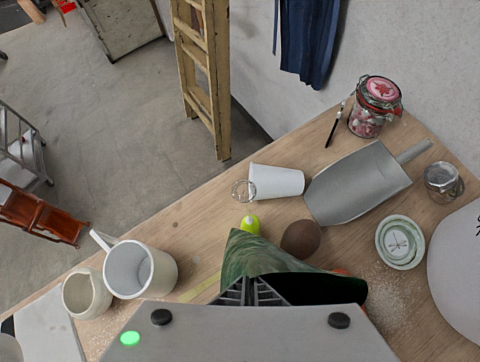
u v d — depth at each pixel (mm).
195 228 417
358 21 489
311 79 762
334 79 693
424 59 404
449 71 372
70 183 1553
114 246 312
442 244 316
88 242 1342
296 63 774
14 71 2541
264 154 470
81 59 2324
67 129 1811
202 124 1649
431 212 383
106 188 1500
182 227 420
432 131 482
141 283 375
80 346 334
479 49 314
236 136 1574
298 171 400
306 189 429
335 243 382
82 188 1522
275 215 414
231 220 417
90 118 1826
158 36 2203
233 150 1528
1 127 1272
